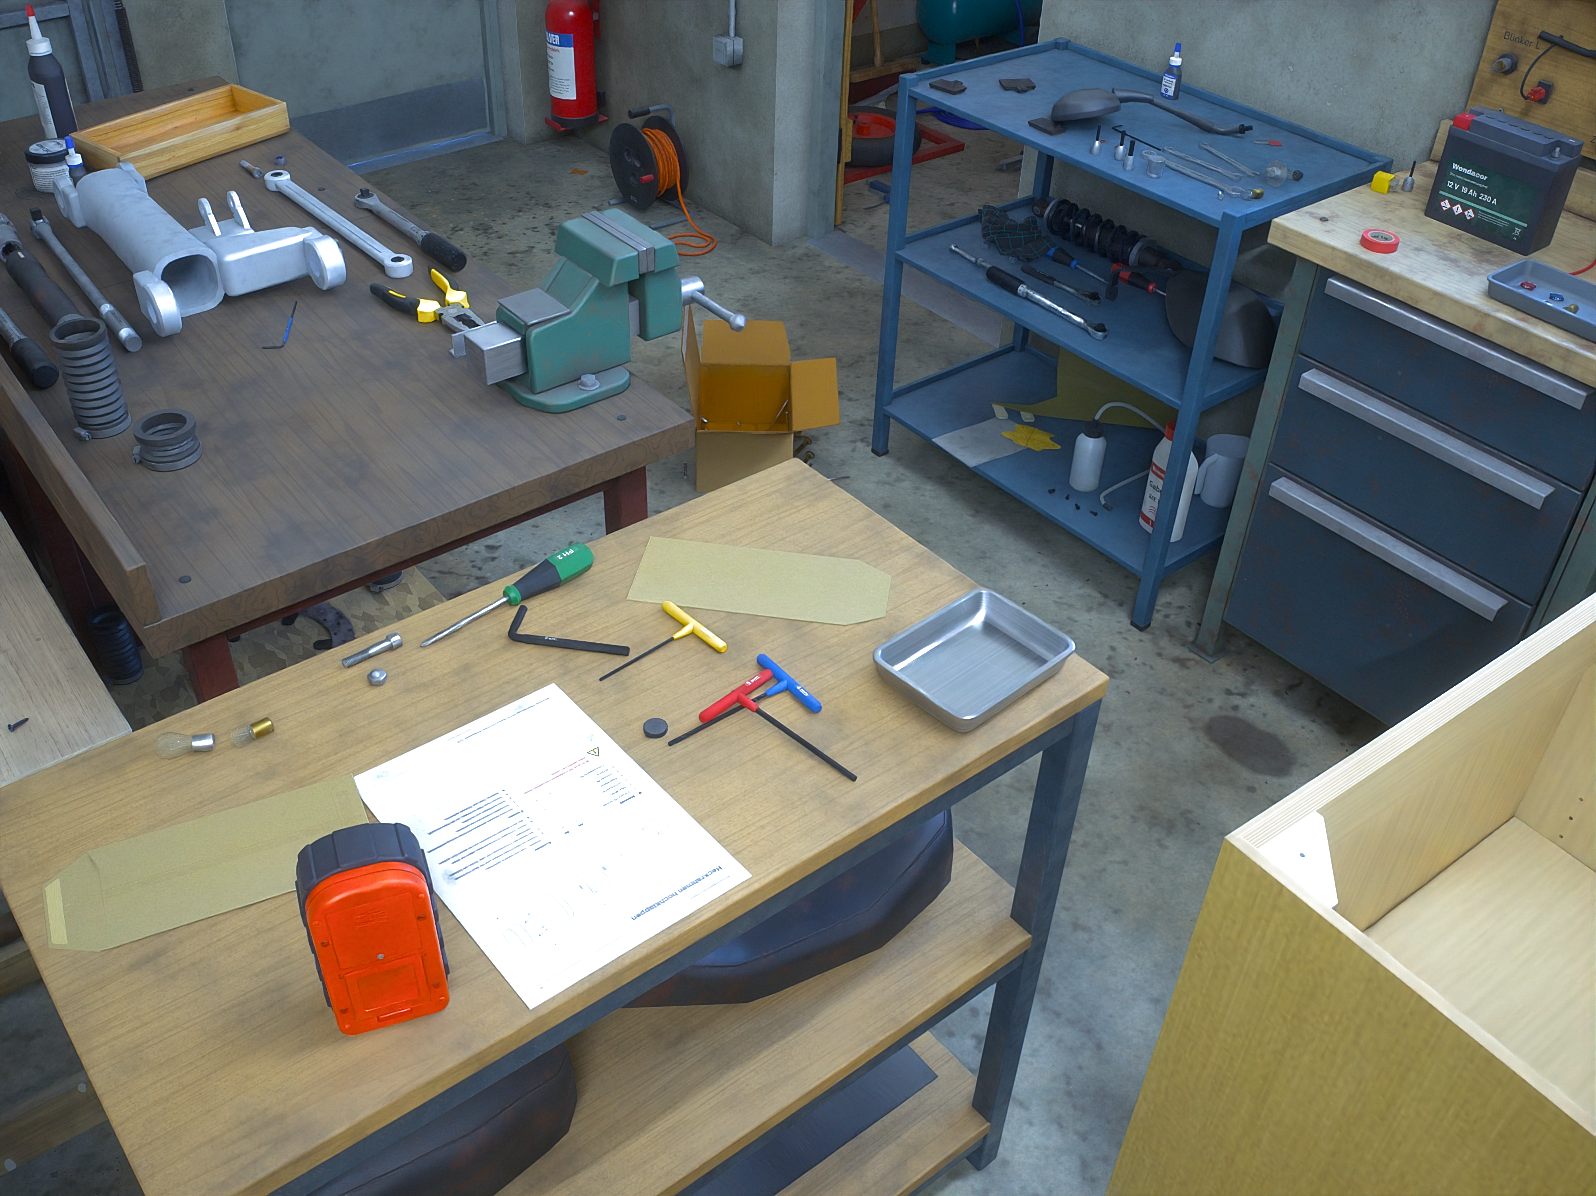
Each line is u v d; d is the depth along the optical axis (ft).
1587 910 5.309
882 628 4.662
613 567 4.872
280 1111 3.231
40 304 5.906
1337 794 4.055
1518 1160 3.425
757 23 12.406
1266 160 8.213
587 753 4.167
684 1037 4.799
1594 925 5.252
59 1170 6.037
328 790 4.004
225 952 3.573
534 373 5.456
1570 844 5.518
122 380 5.627
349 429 5.385
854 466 10.565
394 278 6.381
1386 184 7.513
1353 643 7.953
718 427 10.800
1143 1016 6.865
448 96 14.983
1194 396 8.085
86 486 4.643
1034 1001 6.918
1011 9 17.427
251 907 3.688
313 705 4.293
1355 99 8.326
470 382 5.681
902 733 4.280
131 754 4.105
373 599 8.148
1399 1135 3.744
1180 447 8.310
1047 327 8.868
